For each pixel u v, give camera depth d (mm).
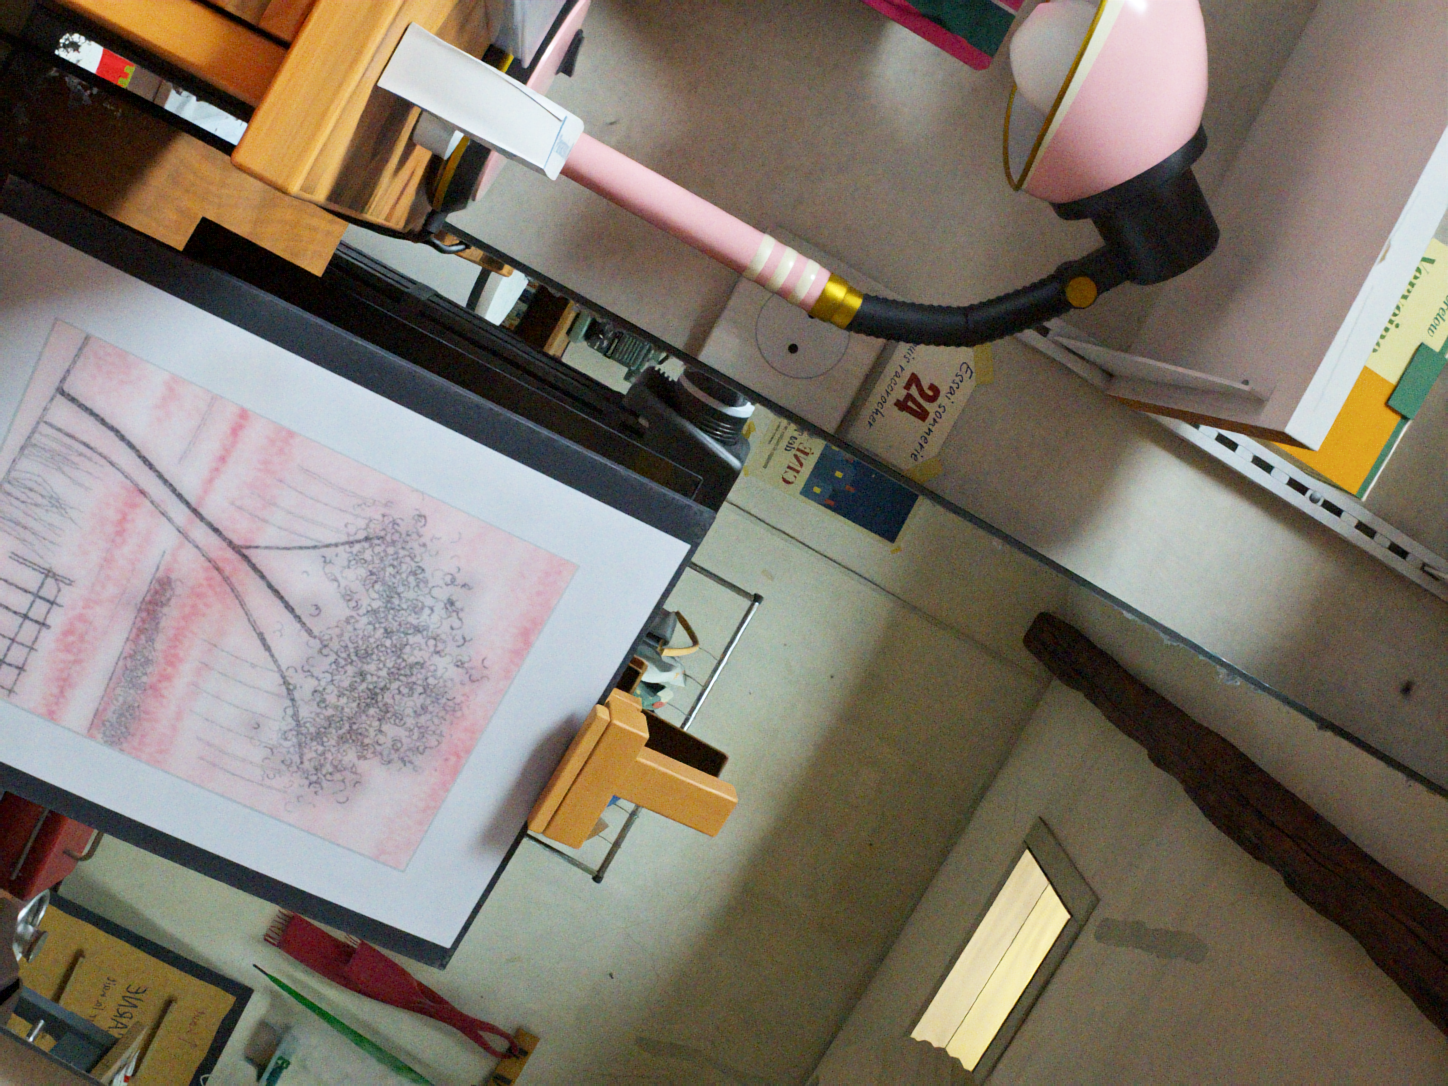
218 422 740
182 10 479
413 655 795
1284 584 952
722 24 882
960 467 928
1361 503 949
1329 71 822
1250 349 750
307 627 783
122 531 754
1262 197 828
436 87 501
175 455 743
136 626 773
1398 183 681
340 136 494
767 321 895
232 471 750
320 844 829
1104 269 792
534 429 759
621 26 878
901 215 905
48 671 776
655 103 886
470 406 751
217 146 809
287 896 839
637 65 882
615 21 878
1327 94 809
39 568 756
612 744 805
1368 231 688
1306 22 903
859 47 889
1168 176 745
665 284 901
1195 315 839
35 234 697
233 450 746
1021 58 754
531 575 786
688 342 907
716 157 893
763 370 900
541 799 818
